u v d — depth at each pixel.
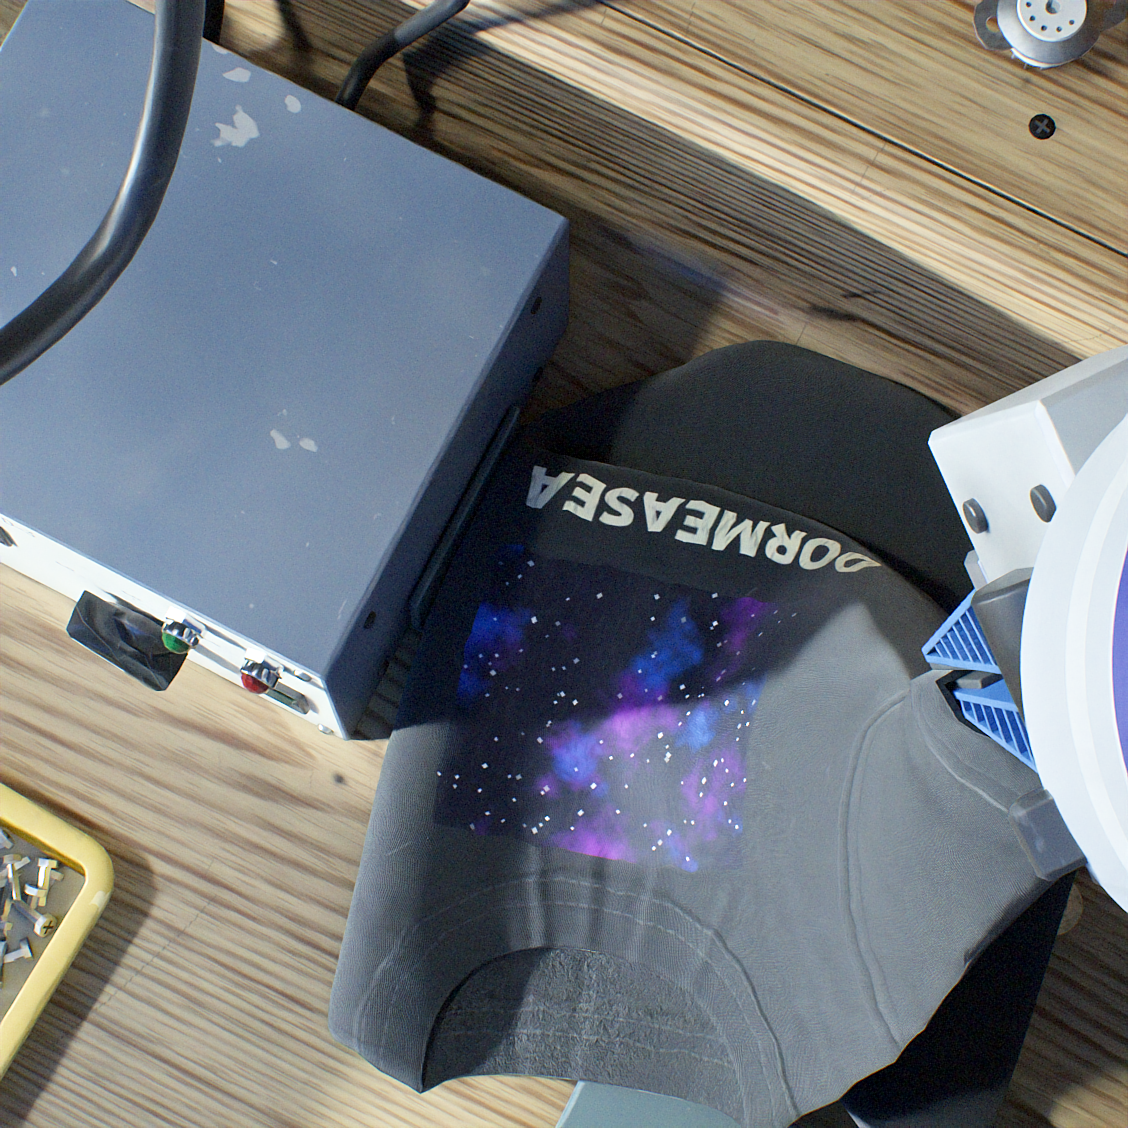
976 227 0.756
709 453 0.812
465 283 0.753
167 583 0.735
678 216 0.826
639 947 0.783
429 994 0.784
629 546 0.798
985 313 0.780
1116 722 0.386
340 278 0.753
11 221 0.756
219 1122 0.789
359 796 0.809
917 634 0.743
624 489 0.798
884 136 0.762
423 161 0.760
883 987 0.704
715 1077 0.770
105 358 0.748
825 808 0.717
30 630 0.819
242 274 0.753
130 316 0.751
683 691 0.786
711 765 0.770
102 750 0.812
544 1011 0.788
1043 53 0.744
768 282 0.835
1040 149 0.761
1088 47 0.746
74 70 0.766
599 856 0.793
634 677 0.797
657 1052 0.777
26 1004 0.775
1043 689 0.425
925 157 0.761
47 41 0.768
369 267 0.754
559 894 0.794
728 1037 0.764
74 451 0.743
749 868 0.754
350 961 0.786
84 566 0.753
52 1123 0.789
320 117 0.763
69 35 0.768
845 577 0.773
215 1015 0.796
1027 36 0.744
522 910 0.793
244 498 0.740
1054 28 0.744
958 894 0.667
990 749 0.633
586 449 0.814
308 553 0.737
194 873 0.804
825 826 0.717
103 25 0.769
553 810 0.798
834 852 0.713
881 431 0.810
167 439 0.744
